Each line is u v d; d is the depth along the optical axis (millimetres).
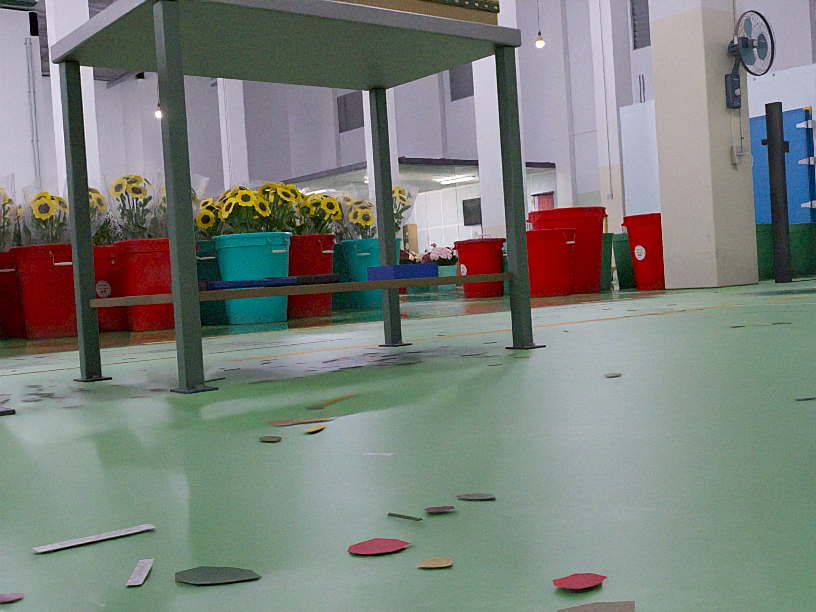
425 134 28884
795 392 1244
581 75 24081
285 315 5464
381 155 2658
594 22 16346
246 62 2266
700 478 781
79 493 884
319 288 1951
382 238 2670
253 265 5305
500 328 3229
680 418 1093
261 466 961
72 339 4735
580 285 7554
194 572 603
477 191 27259
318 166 33428
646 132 15713
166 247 5254
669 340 2242
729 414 1099
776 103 6776
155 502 824
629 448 931
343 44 2156
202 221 5660
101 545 690
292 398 1546
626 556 583
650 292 6548
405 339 2952
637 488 760
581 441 986
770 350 1838
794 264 9235
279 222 5536
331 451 1023
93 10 26123
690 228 6761
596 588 528
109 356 3062
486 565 583
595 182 23945
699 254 6717
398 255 6958
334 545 650
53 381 2202
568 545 614
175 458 1042
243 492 842
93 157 17906
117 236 6312
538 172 25390
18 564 653
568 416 1163
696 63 6642
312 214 6257
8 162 25112
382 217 2664
